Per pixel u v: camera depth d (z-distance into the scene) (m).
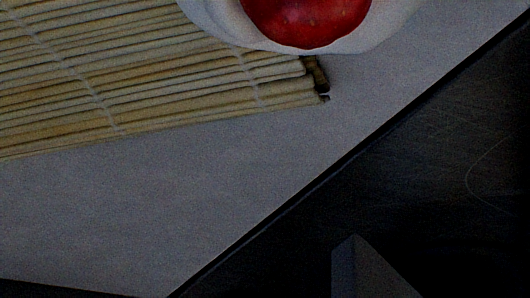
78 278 0.596
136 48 0.398
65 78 0.416
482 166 0.528
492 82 0.464
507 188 0.548
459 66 0.460
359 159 0.519
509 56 0.448
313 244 0.599
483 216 0.575
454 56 0.423
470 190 0.549
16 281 0.614
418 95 0.447
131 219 0.536
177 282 0.604
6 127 0.442
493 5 0.395
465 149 0.513
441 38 0.412
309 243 0.598
